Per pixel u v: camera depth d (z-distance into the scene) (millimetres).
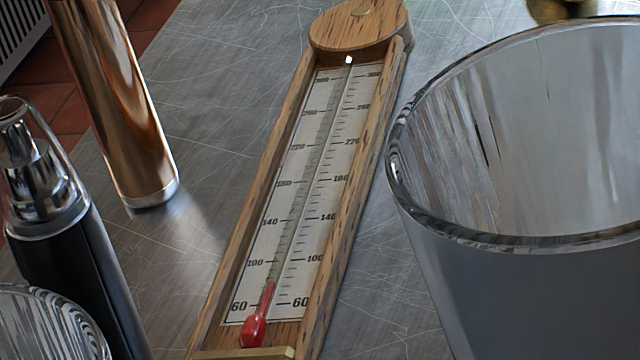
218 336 568
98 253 487
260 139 678
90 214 484
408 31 700
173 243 633
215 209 645
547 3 708
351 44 691
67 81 2766
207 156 679
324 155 642
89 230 483
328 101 675
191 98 722
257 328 552
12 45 2751
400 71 683
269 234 609
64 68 2806
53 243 477
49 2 606
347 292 579
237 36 758
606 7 692
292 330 559
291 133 662
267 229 612
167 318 594
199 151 684
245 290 584
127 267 628
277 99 701
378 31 694
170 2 2905
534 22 698
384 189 625
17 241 480
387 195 621
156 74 749
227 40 758
